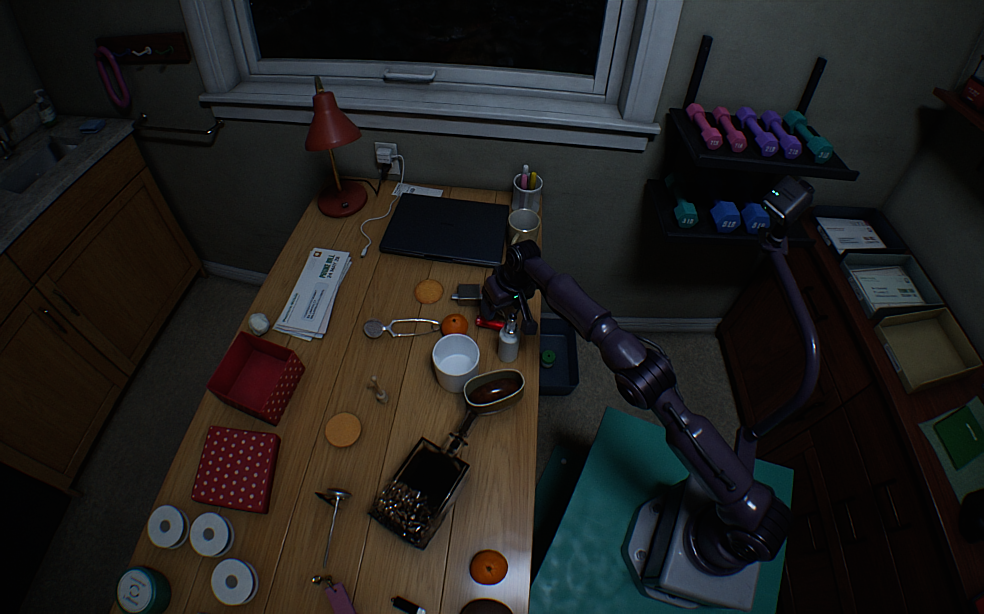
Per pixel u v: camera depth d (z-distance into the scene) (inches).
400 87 45.74
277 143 48.34
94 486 34.11
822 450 32.30
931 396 24.37
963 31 30.19
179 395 49.04
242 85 45.69
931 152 38.11
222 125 47.09
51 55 42.17
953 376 24.16
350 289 36.70
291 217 56.43
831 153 32.28
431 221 43.38
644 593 19.75
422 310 35.51
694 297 59.98
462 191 49.09
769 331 48.43
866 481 25.01
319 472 23.21
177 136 49.27
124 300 46.83
